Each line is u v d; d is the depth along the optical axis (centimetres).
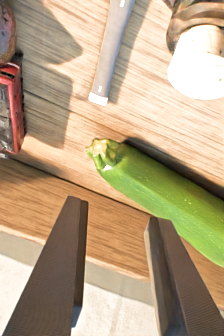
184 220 34.6
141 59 24.6
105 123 32.0
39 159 41.5
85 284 44.9
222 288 47.0
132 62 25.0
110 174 31.8
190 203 34.3
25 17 24.1
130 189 32.8
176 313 7.4
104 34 22.9
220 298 46.5
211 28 9.0
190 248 47.1
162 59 24.1
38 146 38.9
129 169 31.8
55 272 7.2
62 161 40.4
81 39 24.4
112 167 31.6
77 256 7.9
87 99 29.8
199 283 8.1
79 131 34.2
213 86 9.4
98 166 31.4
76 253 7.8
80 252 8.0
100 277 45.7
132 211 45.9
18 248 43.5
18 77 27.3
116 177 31.9
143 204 34.2
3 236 43.3
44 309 6.4
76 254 7.8
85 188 44.8
